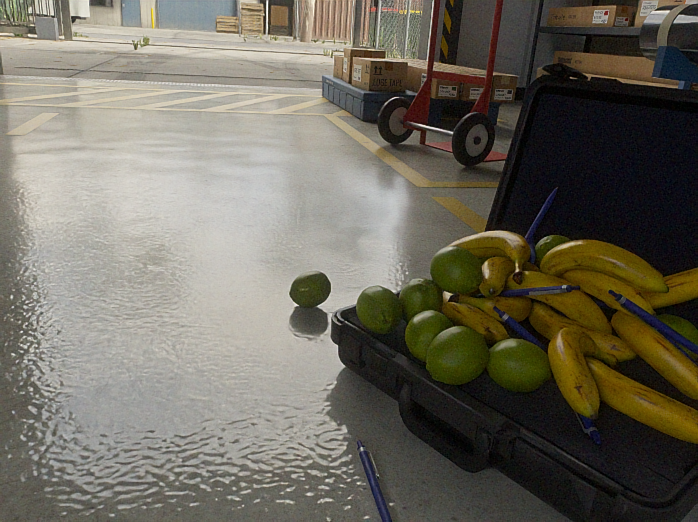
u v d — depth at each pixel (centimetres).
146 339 87.1
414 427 69.1
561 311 77.1
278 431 69.1
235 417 71.1
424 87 248.5
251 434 68.3
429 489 61.8
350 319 80.7
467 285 76.1
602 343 72.7
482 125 217.0
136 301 98.6
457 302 76.0
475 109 222.4
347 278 113.5
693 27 123.9
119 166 187.1
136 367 79.9
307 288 97.4
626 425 61.8
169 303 98.6
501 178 98.0
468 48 474.9
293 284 98.7
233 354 84.7
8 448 63.6
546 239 84.9
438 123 326.9
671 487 53.4
